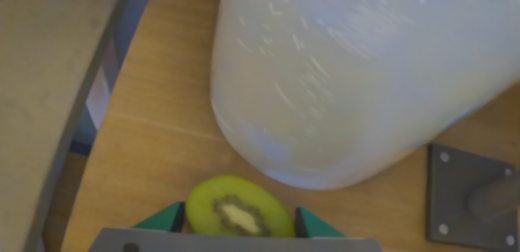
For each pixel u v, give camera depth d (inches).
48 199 11.26
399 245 10.07
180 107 10.32
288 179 9.55
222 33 7.63
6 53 11.89
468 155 11.22
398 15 4.17
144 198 9.25
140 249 5.58
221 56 8.08
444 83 4.97
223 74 8.30
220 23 7.68
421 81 5.01
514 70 4.71
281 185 10.07
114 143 9.60
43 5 12.84
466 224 10.34
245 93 7.67
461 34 4.08
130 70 10.43
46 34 12.45
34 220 10.40
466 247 10.42
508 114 12.59
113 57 17.62
